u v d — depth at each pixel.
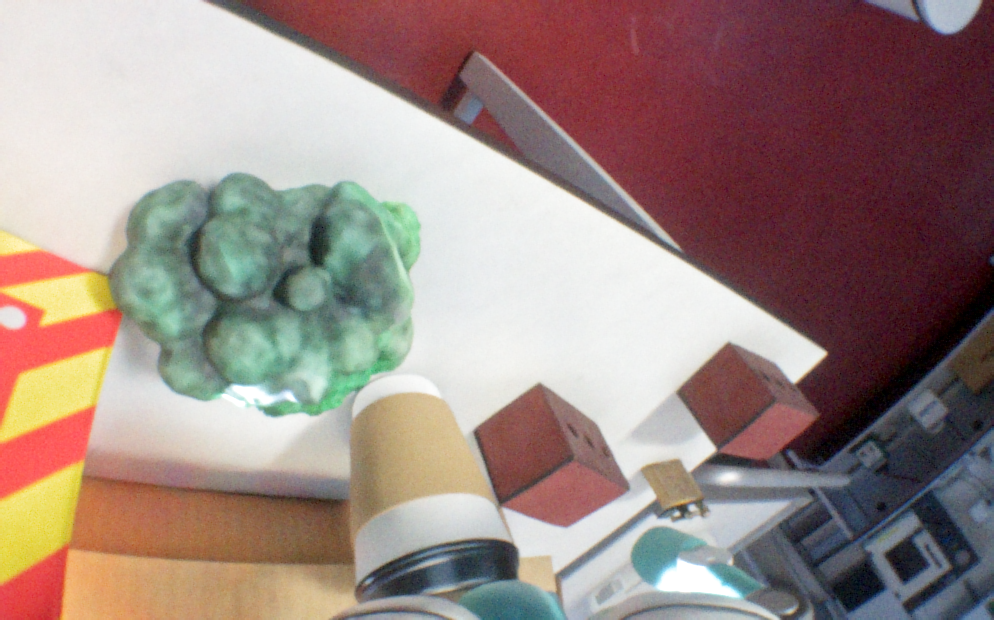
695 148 1.340
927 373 3.129
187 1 0.123
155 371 0.202
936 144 1.636
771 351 0.345
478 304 0.232
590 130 1.214
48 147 0.133
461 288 0.222
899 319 2.500
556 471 0.252
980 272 2.543
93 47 0.121
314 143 0.162
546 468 0.255
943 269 2.315
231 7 0.132
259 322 0.143
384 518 0.184
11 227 0.143
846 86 1.337
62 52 0.118
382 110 0.162
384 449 0.206
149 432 0.224
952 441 2.821
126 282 0.127
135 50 0.126
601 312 0.261
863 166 1.590
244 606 0.204
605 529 0.481
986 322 2.474
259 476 0.269
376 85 0.157
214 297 0.146
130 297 0.128
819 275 1.940
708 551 0.145
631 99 1.188
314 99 0.153
